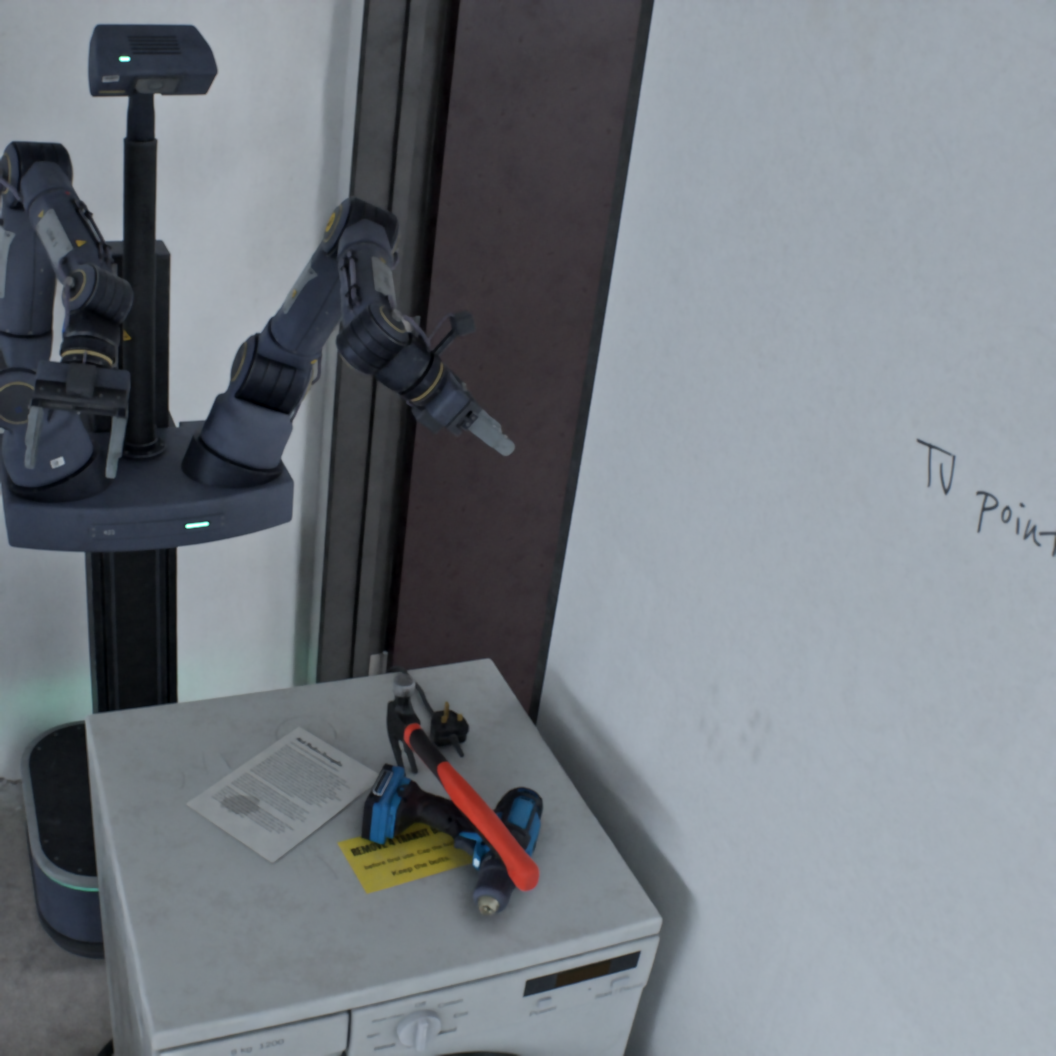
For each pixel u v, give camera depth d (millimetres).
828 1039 1235
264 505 1998
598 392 1558
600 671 1615
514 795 1494
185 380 2409
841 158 1118
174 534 1932
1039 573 953
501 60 2226
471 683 1779
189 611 2648
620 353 1502
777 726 1282
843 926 1204
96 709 2397
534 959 1348
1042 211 919
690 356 1370
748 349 1275
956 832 1055
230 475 1970
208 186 2256
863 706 1157
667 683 1471
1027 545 963
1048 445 936
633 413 1488
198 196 2256
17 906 2346
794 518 1231
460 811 1451
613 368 1520
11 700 2564
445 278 2386
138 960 1276
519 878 1346
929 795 1083
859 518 1143
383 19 2158
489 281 2421
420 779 1584
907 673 1100
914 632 1088
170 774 1545
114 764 1550
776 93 1191
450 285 2396
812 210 1163
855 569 1154
